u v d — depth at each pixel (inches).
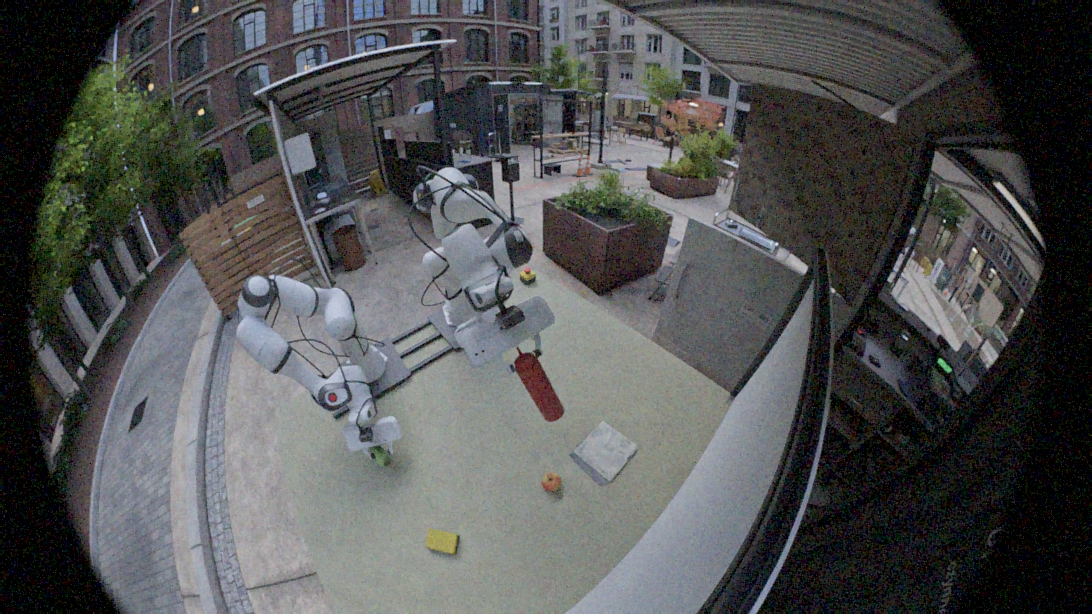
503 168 140.81
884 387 30.51
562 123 338.04
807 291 24.35
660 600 9.28
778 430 13.10
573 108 339.99
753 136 46.87
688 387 42.45
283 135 77.15
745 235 88.48
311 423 36.41
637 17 30.20
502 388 43.47
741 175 53.27
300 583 31.76
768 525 5.78
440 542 25.17
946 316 90.58
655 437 36.44
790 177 41.04
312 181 169.92
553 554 25.58
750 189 53.35
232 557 28.22
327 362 83.17
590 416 39.60
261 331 22.61
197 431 48.49
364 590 19.76
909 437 27.27
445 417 39.41
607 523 28.12
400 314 101.78
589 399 41.78
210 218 72.68
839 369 40.97
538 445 36.40
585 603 18.88
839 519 12.59
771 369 25.07
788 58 28.88
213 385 68.78
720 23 26.64
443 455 34.93
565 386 43.66
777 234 48.83
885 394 30.84
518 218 165.40
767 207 49.79
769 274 46.02
